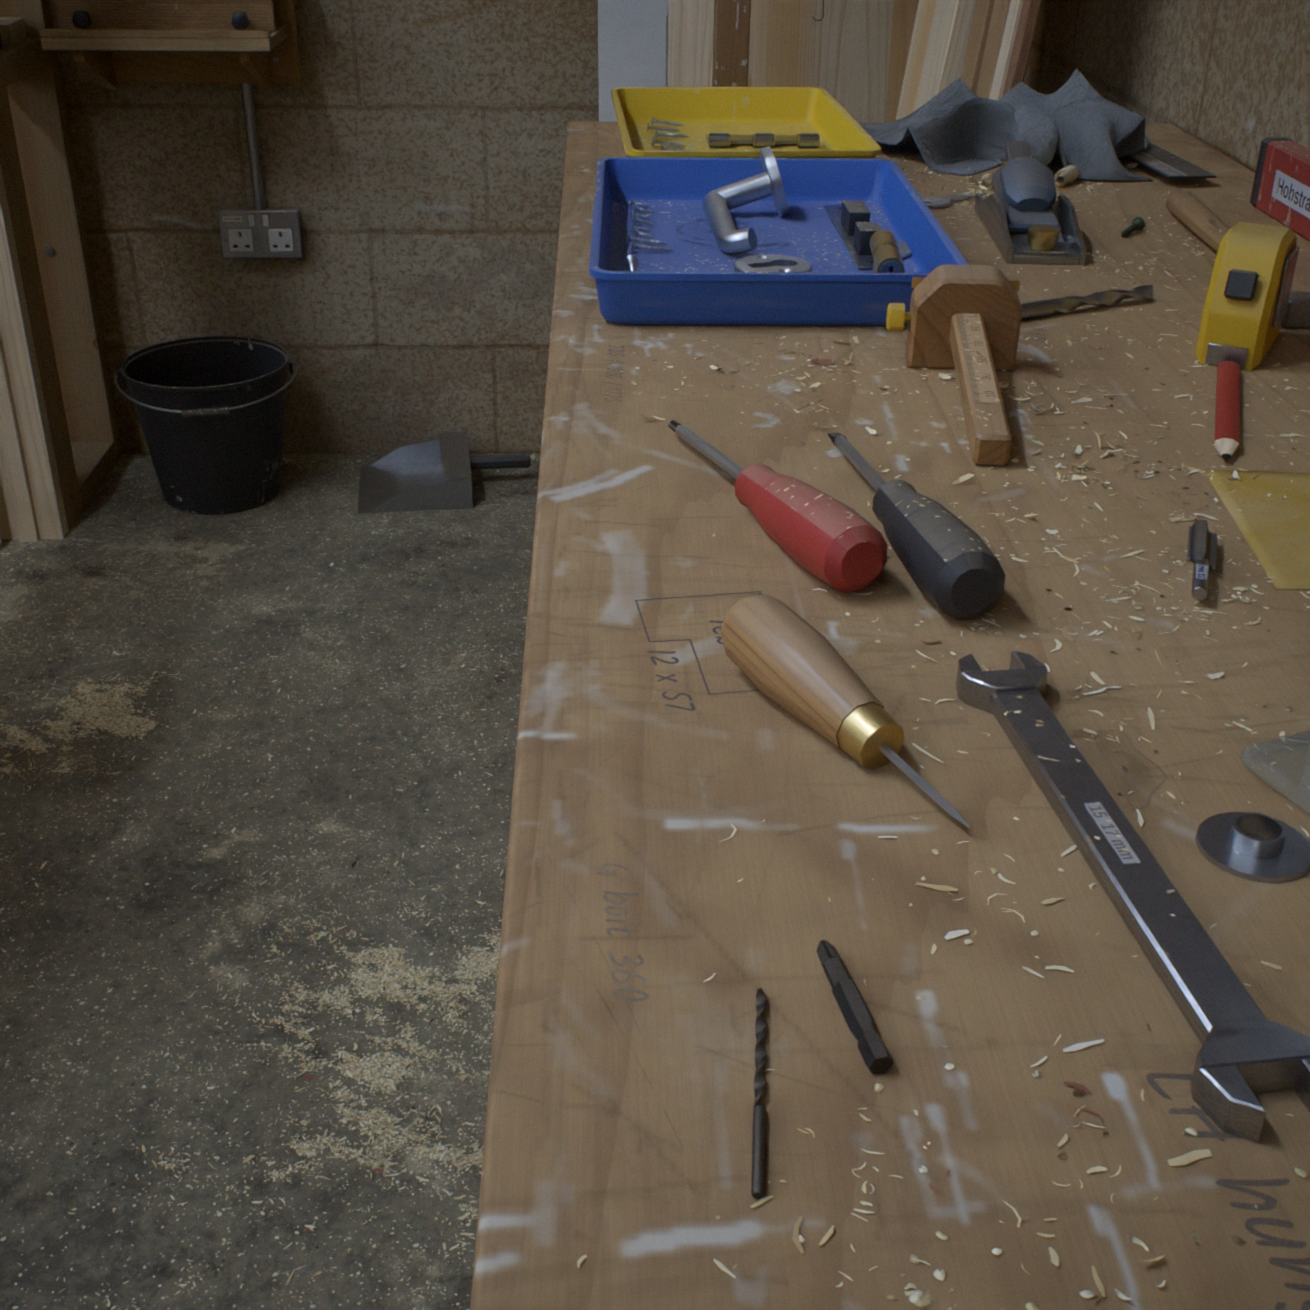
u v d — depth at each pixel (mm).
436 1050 1686
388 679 2387
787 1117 390
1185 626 622
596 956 443
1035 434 806
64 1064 1665
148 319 3044
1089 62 1830
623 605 633
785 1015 423
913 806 510
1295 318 964
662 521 706
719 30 1985
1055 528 704
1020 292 1034
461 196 2952
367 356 3094
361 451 3189
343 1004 1749
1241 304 887
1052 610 633
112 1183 1525
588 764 530
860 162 1229
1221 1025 405
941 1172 375
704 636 611
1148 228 1188
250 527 2869
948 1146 382
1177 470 765
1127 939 452
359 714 2297
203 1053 1682
